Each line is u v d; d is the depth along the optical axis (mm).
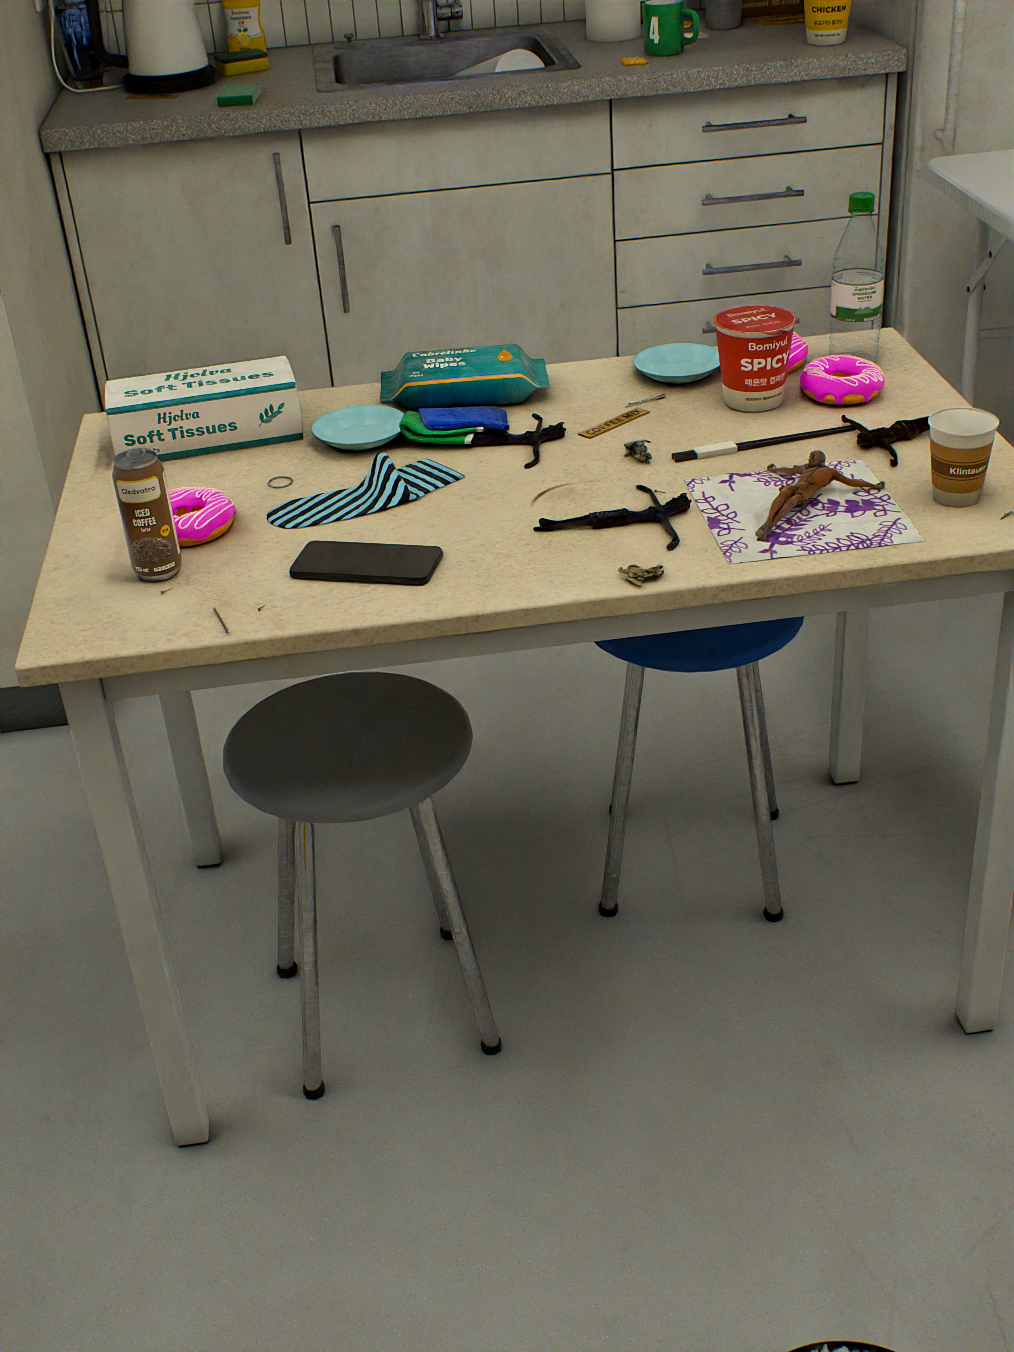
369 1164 1887
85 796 2573
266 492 1822
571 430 1919
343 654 1604
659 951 2171
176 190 2932
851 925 2191
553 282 3116
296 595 1605
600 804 2466
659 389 2012
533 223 3050
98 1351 1693
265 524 1750
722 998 2086
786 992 2088
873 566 1584
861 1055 1985
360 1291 1736
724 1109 1924
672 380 2003
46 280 2728
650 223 3080
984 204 2627
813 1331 1659
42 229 2748
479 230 3044
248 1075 2022
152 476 1589
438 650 1616
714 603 1582
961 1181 1810
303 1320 1710
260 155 2919
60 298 2840
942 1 2866
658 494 1752
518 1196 1832
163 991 1792
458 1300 1719
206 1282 1759
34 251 2653
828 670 2754
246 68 3127
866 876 2278
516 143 2967
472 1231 1795
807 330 3238
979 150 3019
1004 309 3196
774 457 1815
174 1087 1871
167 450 1911
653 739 2608
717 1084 1959
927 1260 1724
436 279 3083
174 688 1599
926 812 2396
